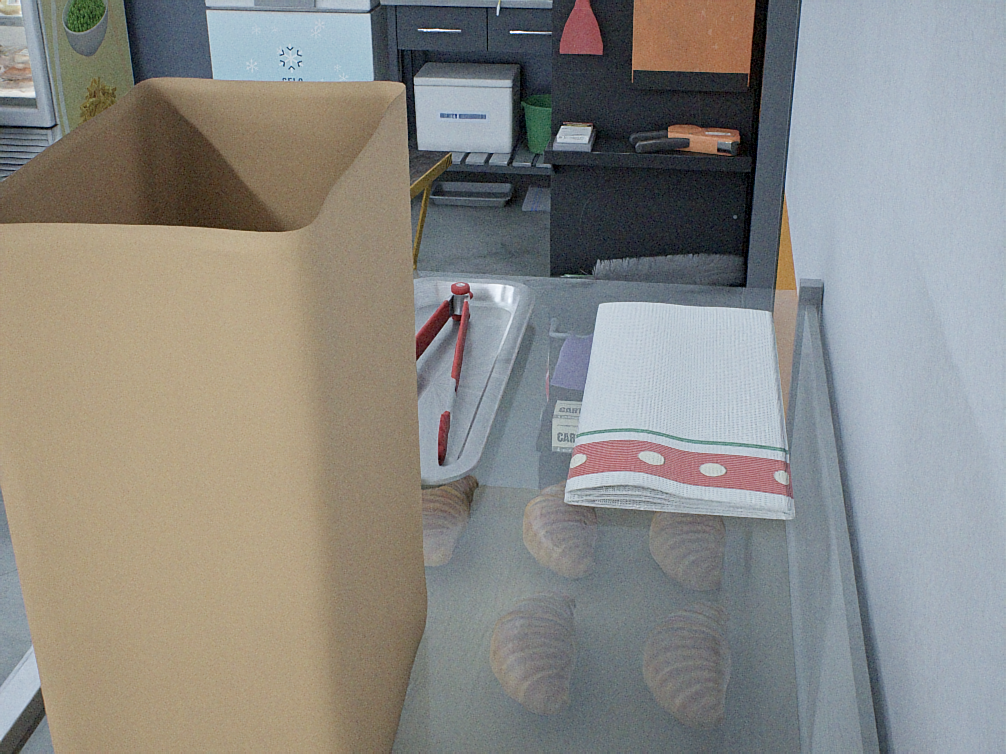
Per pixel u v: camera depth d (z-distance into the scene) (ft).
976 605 1.591
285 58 17.017
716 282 9.473
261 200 2.095
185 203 2.120
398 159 1.948
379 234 1.824
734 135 9.141
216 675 1.682
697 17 8.888
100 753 1.756
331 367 1.552
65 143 1.745
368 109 2.020
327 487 1.561
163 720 1.726
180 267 1.439
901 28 2.535
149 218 2.063
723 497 2.726
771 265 9.242
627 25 9.177
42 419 1.534
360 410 1.748
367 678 1.897
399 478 2.109
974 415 1.669
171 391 1.508
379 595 1.958
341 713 1.704
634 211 9.756
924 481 1.989
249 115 2.035
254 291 1.433
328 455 1.552
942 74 2.054
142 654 1.679
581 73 9.373
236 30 16.957
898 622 2.142
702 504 2.734
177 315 1.465
